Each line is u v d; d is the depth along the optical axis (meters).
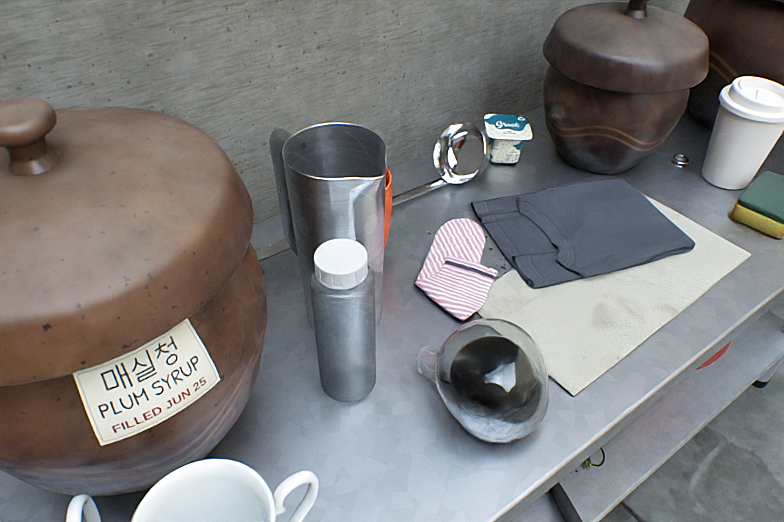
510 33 0.946
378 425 0.563
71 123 0.416
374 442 0.550
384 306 0.674
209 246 0.374
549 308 0.670
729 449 1.197
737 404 1.274
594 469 0.988
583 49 0.738
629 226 0.761
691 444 1.204
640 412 0.605
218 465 0.389
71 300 0.323
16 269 0.327
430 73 0.890
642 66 0.714
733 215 0.789
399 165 0.878
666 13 0.773
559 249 0.726
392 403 0.581
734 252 0.741
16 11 0.544
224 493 0.406
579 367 0.611
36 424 0.364
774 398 1.286
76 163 0.379
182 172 0.395
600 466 0.992
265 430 0.558
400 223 0.781
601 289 0.693
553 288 0.693
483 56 0.938
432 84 0.905
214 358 0.411
